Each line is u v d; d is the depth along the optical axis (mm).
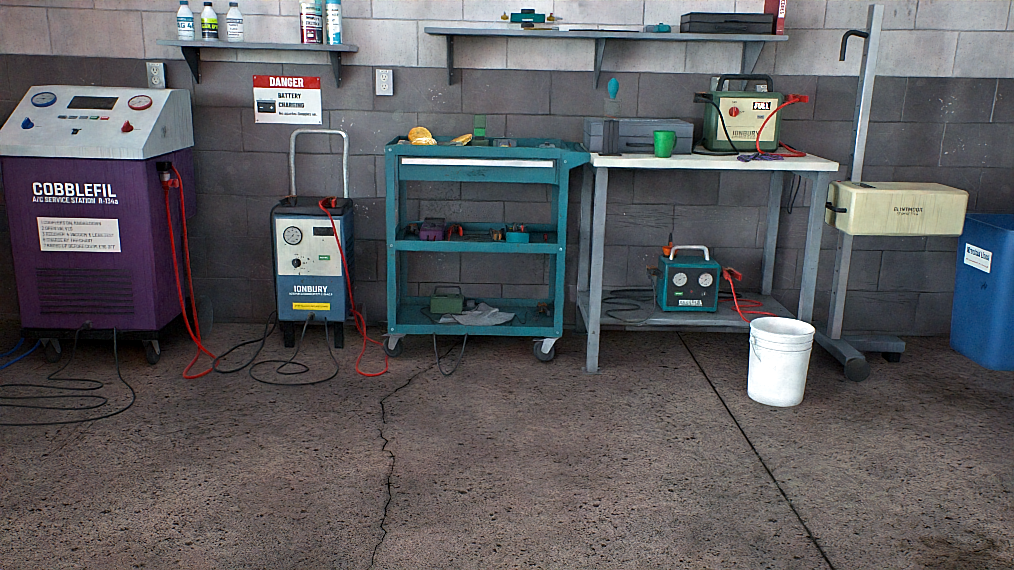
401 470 2743
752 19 3608
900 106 3976
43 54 3875
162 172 3464
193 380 3459
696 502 2589
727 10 3857
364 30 3859
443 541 2347
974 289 3881
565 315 4211
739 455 2909
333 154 4002
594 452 2902
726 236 4120
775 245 4060
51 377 3461
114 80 3904
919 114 3987
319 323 4205
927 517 2544
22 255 3411
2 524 2395
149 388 3368
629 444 2970
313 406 3228
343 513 2479
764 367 3317
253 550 2287
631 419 3178
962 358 3951
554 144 3935
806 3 3855
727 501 2601
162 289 3524
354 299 4029
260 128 3964
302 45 3662
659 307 3868
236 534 2361
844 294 3795
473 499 2573
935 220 3430
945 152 4033
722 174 4044
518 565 2244
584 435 3032
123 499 2535
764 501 2607
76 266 3424
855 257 4154
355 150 3995
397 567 2223
